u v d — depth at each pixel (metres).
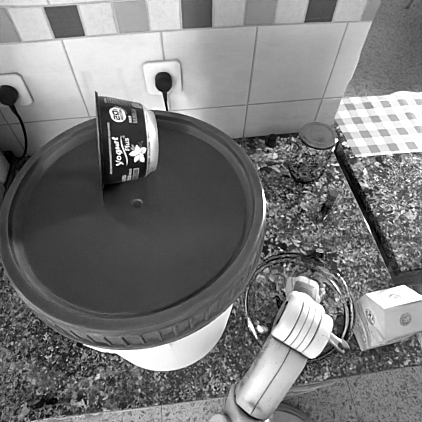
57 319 0.285
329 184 0.844
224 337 0.630
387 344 0.615
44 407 0.561
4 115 0.781
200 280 0.321
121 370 0.597
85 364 0.601
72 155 0.415
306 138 0.739
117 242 0.345
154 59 0.715
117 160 0.327
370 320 0.569
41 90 0.741
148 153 0.339
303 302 0.414
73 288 0.316
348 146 0.907
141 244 0.344
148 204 0.373
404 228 0.758
